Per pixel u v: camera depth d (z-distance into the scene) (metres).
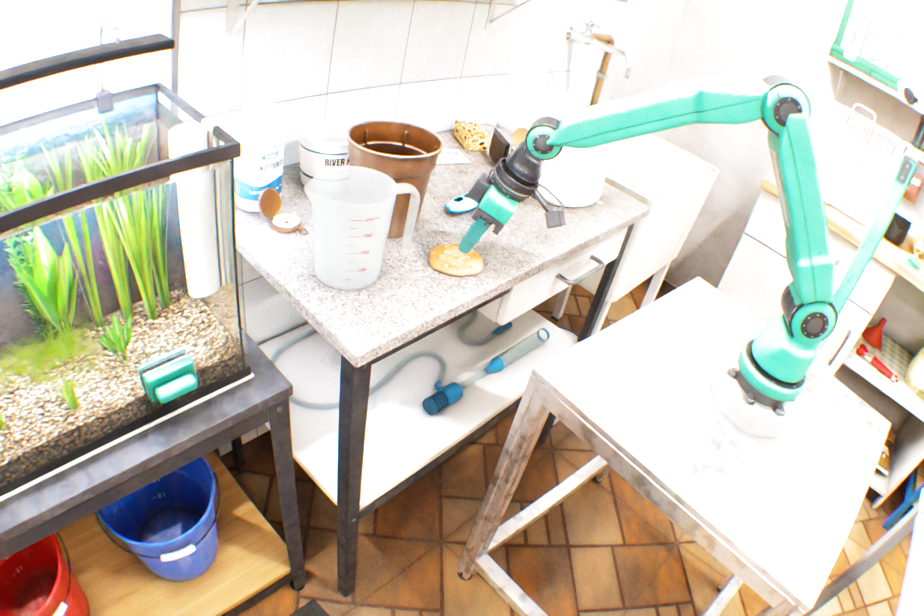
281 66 0.951
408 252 0.917
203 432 0.696
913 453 1.617
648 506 1.631
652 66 2.114
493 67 1.408
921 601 0.577
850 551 1.547
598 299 1.452
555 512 1.564
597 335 1.007
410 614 1.229
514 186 0.793
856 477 0.816
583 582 1.384
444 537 1.432
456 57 1.287
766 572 0.649
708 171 1.694
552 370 0.909
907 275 1.408
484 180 0.826
